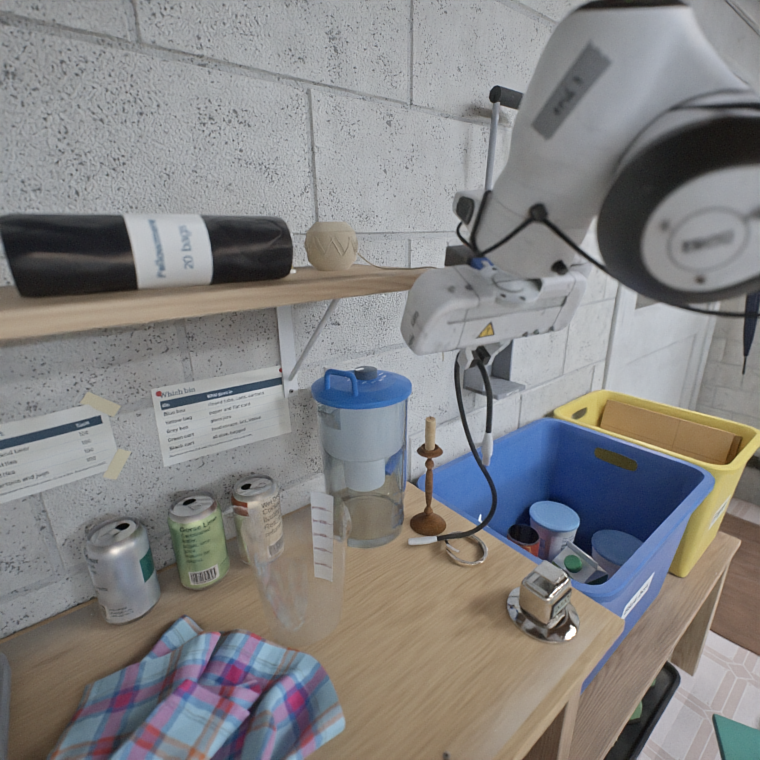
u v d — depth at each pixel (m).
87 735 0.383
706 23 1.262
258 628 0.511
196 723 0.384
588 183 0.303
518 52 0.808
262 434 0.655
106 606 0.501
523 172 0.315
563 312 0.453
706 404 2.170
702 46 0.252
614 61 0.252
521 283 0.410
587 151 0.284
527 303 0.395
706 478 0.855
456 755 0.383
